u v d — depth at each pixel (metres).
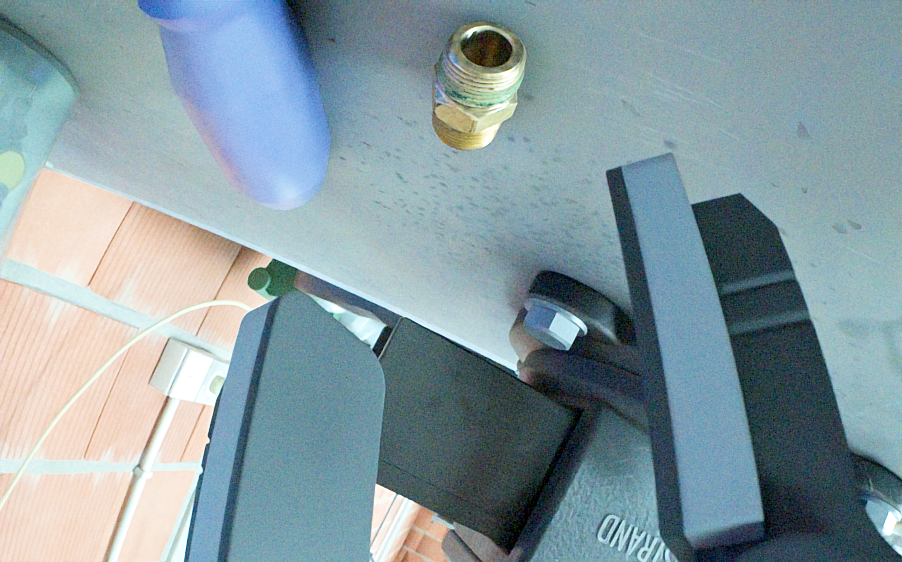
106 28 0.117
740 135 0.077
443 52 0.079
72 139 0.283
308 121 0.118
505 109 0.091
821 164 0.071
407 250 0.249
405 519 5.861
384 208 0.205
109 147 0.273
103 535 0.985
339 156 0.170
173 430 1.078
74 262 0.616
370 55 0.103
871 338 0.109
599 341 0.199
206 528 0.058
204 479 0.062
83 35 0.124
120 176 0.354
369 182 0.184
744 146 0.079
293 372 0.068
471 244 0.200
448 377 0.209
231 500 0.058
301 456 0.067
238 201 0.293
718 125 0.077
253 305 1.146
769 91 0.063
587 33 0.071
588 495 0.210
